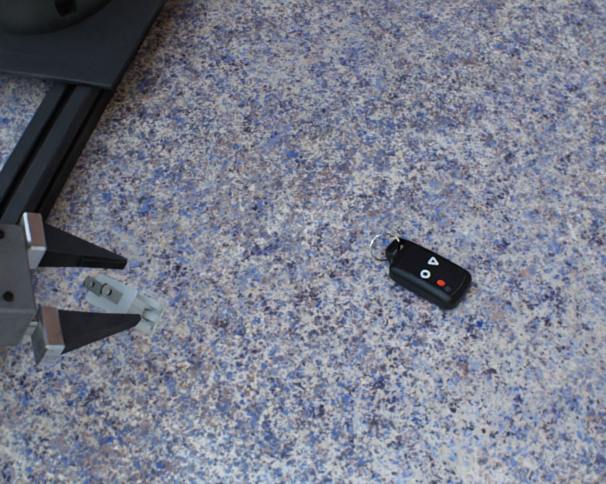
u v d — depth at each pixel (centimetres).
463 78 80.6
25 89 81.4
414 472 58.7
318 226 71.0
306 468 59.1
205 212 72.1
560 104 78.5
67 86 75.8
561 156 74.8
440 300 65.4
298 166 74.7
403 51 82.9
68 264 54.8
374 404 61.8
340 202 72.4
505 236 70.0
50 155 70.9
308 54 82.9
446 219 71.1
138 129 77.8
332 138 76.5
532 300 66.4
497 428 60.4
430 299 66.1
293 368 63.7
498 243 69.6
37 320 49.7
